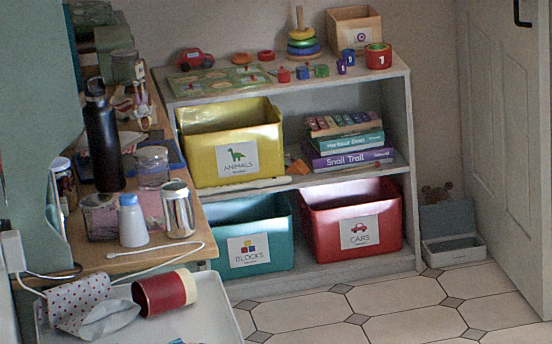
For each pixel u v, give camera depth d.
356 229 4.870
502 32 4.478
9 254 2.814
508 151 4.653
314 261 4.926
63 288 2.960
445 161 5.212
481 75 4.792
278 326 4.674
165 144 3.667
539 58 4.193
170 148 3.641
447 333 4.581
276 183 4.678
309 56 4.744
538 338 4.525
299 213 5.133
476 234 5.095
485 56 4.711
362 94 5.001
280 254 4.835
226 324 2.962
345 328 4.641
